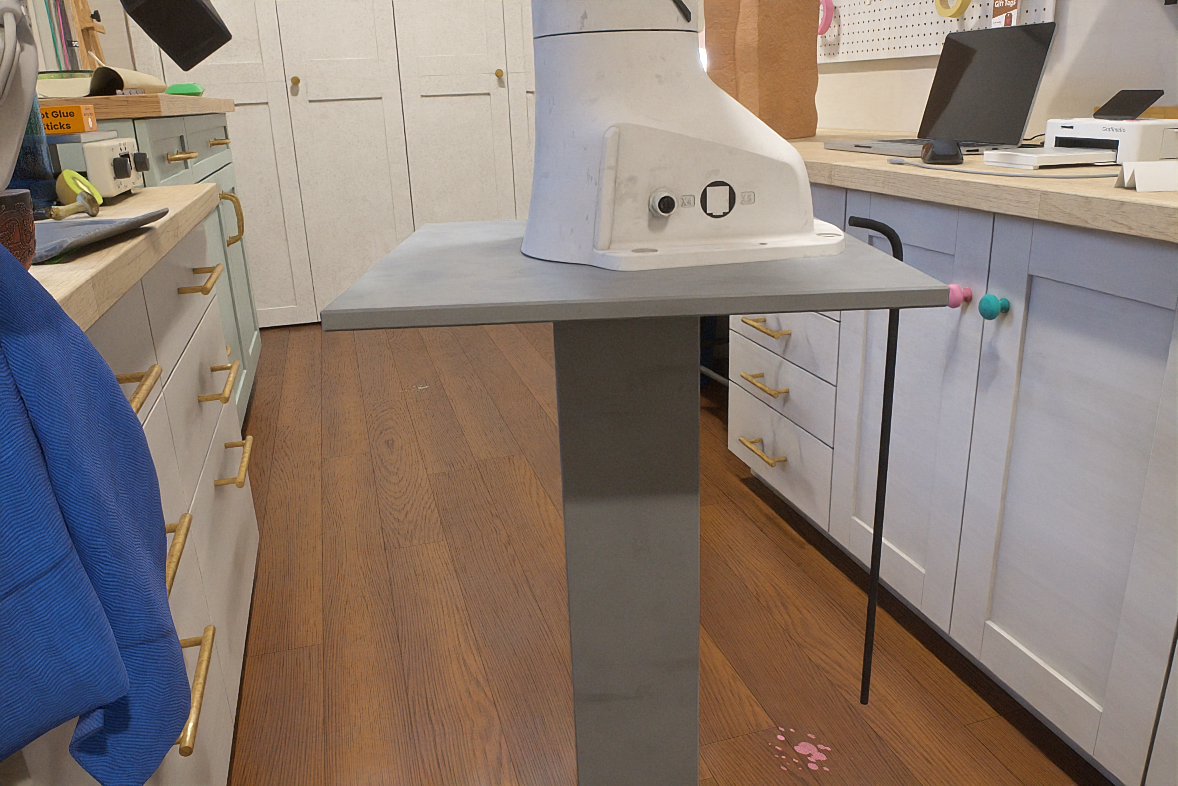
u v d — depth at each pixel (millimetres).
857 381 1517
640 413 620
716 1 2050
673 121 548
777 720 1292
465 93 3622
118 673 474
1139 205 899
